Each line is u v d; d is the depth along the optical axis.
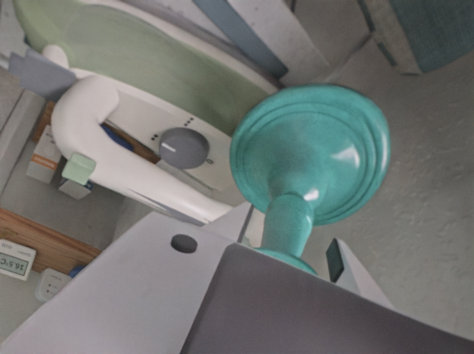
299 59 0.229
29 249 0.596
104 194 0.863
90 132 0.202
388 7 0.183
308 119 0.165
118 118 0.246
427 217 0.221
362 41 0.217
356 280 0.100
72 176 0.217
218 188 0.305
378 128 0.152
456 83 0.236
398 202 0.243
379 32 0.195
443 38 0.192
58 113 0.202
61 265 0.667
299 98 0.159
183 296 0.058
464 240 0.198
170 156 0.263
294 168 0.167
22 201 0.750
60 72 0.199
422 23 0.187
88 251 0.582
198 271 0.065
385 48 0.202
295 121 0.169
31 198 0.762
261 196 0.224
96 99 0.208
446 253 0.204
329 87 0.150
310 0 0.435
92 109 0.207
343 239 0.282
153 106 0.226
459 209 0.206
